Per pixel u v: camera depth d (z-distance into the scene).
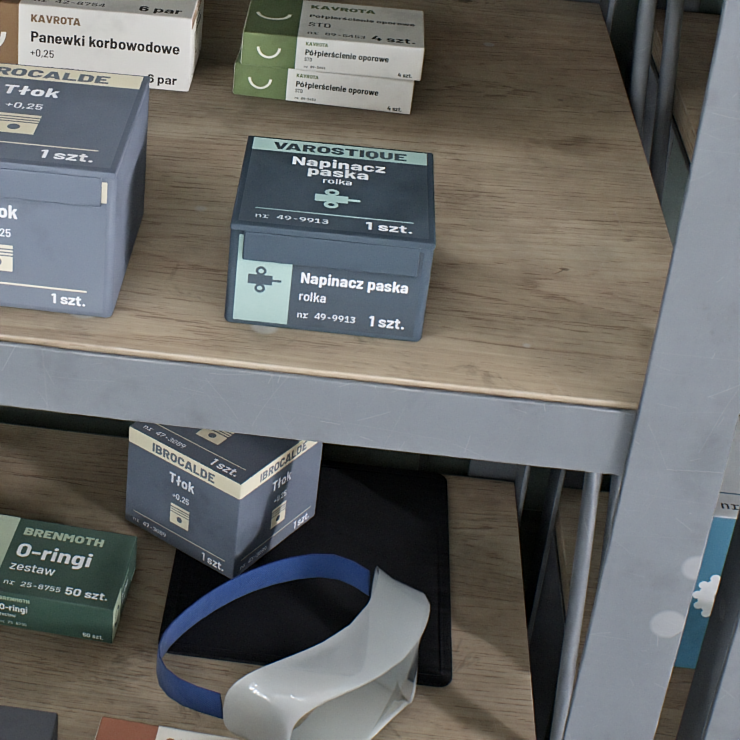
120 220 0.711
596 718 0.736
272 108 0.922
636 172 0.866
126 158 0.710
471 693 1.065
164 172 0.846
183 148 0.872
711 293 0.634
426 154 0.756
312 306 0.706
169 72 0.934
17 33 0.938
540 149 0.887
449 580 1.162
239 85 0.934
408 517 1.226
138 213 0.779
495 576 1.171
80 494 1.242
